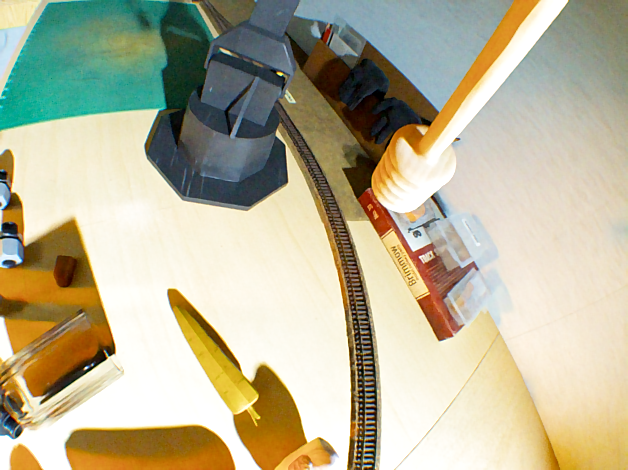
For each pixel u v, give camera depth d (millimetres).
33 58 295
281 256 356
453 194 528
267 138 338
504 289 480
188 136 316
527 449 370
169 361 233
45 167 249
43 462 123
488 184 467
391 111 482
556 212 379
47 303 195
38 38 318
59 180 254
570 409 377
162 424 200
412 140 74
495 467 322
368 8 546
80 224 248
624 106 245
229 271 312
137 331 232
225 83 290
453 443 318
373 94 527
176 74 439
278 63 275
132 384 205
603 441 307
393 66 543
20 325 169
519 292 456
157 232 292
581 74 284
